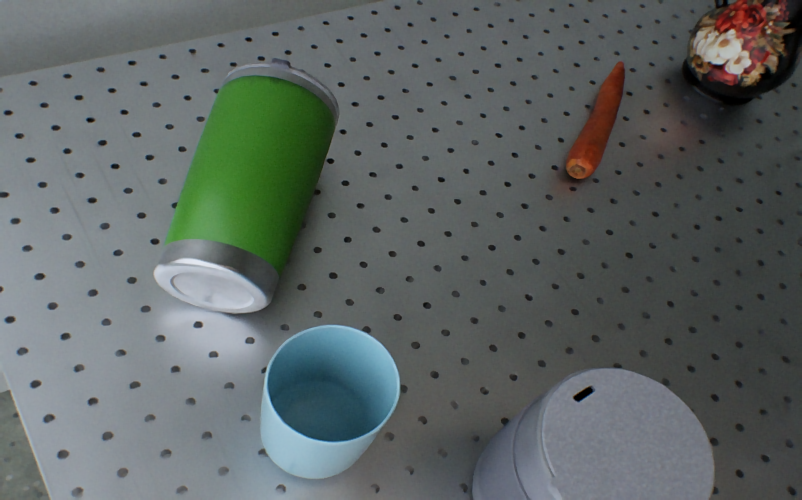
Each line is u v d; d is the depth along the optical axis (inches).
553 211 24.15
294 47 26.07
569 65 28.23
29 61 26.22
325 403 19.01
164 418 18.23
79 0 25.06
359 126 24.63
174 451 17.85
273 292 18.80
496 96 26.61
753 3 25.82
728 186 26.20
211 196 18.43
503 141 25.46
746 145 27.53
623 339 21.93
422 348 20.54
